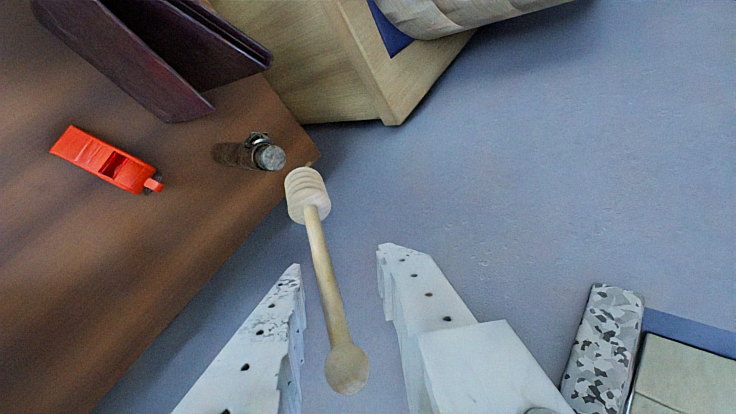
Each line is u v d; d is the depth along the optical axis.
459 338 0.054
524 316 0.163
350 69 0.335
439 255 0.215
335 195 0.333
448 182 0.261
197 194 0.244
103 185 0.204
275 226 0.349
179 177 0.233
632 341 0.124
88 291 0.206
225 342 0.259
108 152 0.189
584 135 0.225
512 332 0.055
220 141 0.250
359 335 0.203
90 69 0.192
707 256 0.143
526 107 0.279
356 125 0.429
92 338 0.211
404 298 0.081
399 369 0.175
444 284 0.085
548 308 0.160
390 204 0.278
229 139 0.254
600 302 0.138
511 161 0.243
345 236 0.278
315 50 0.344
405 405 0.161
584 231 0.178
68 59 0.185
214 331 0.276
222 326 0.275
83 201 0.198
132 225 0.218
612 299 0.136
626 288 0.149
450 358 0.051
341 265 0.255
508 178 0.232
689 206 0.160
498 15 0.268
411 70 0.334
